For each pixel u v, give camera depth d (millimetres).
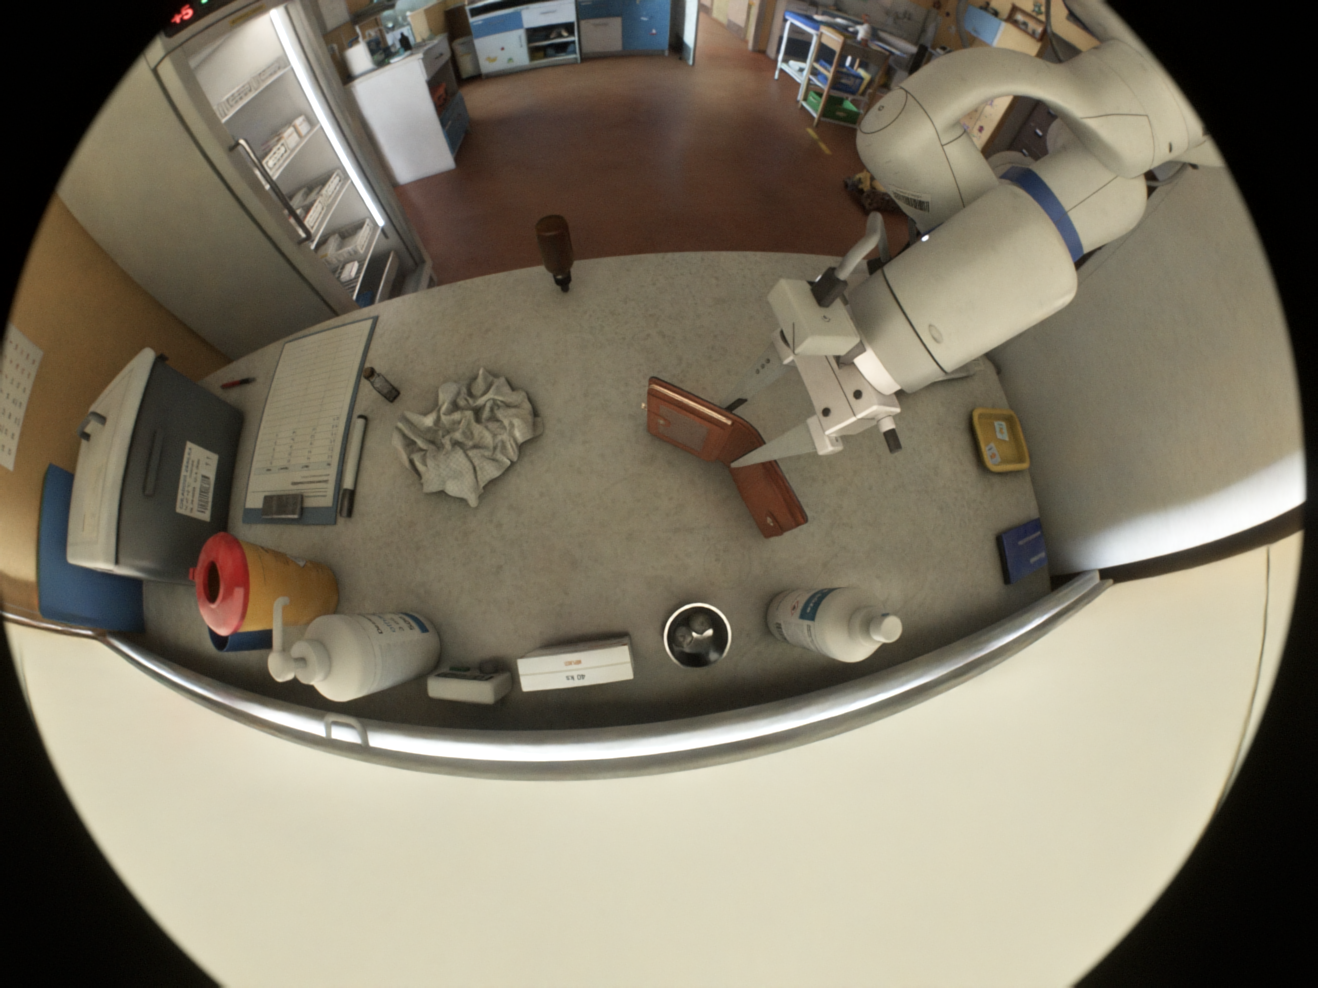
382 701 347
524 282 496
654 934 82
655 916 93
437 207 1722
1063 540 398
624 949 74
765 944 68
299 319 823
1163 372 180
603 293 490
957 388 469
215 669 327
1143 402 226
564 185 1745
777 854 124
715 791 200
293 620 299
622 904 102
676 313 482
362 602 378
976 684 234
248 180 379
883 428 221
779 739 246
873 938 55
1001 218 112
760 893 99
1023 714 153
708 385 455
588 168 1793
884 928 57
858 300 194
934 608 386
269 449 421
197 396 327
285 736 219
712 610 360
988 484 430
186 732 138
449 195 1751
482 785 218
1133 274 187
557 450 430
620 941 79
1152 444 218
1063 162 117
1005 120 1538
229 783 110
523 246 1607
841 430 238
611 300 487
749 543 407
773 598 391
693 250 1605
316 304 800
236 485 409
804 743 241
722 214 1687
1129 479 264
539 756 265
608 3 1834
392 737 260
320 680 206
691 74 2313
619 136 1908
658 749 269
